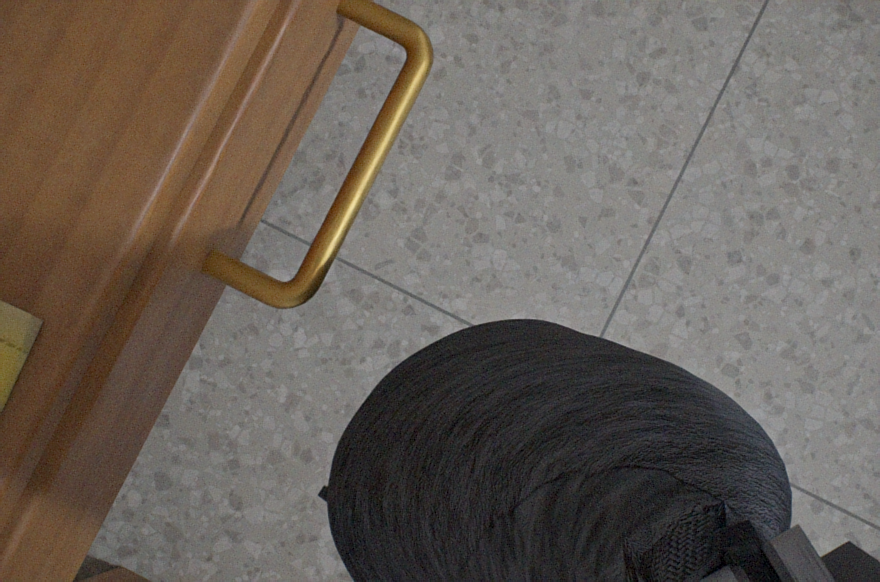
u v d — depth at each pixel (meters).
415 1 1.258
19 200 0.434
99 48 0.438
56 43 0.438
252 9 0.441
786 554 0.254
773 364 1.232
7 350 0.427
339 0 0.521
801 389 1.230
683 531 0.264
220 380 1.228
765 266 1.239
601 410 0.391
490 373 0.491
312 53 0.519
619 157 1.247
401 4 1.258
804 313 1.236
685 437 0.350
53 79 0.437
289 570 1.215
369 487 0.519
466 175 1.245
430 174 1.245
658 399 0.393
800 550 0.254
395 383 0.582
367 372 1.230
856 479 1.224
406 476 0.483
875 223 1.243
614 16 1.258
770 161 1.247
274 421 1.225
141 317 0.463
